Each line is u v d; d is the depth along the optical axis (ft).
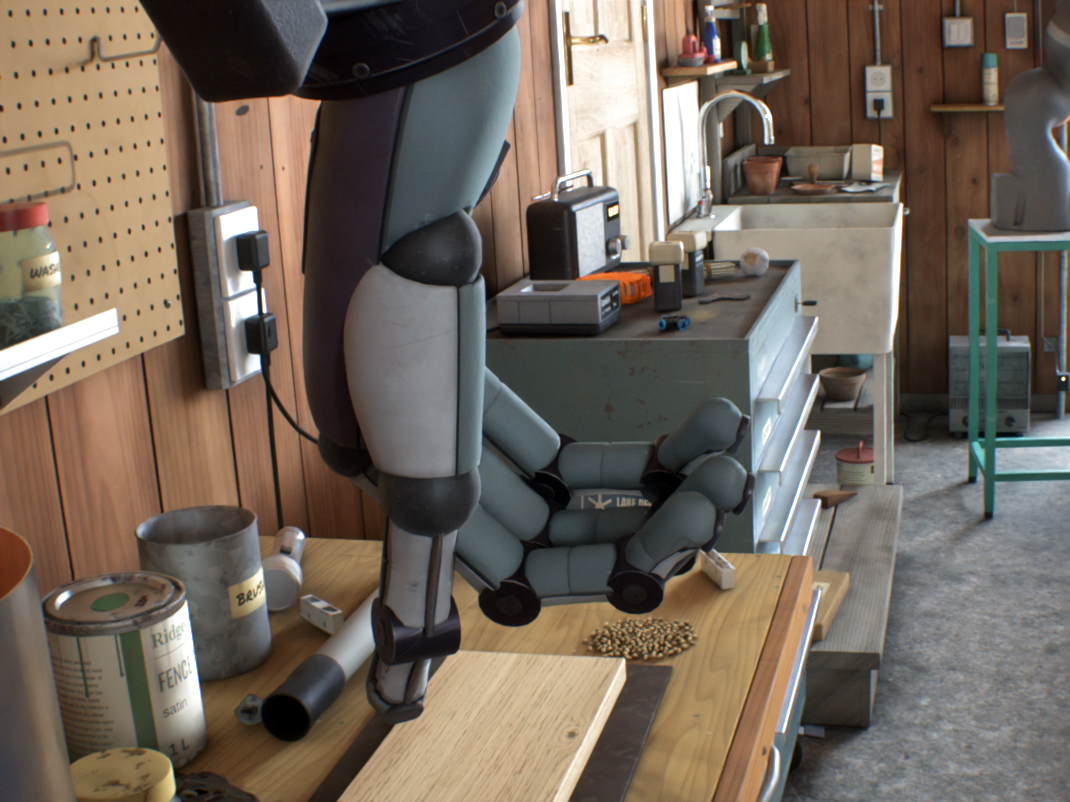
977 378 14.331
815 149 16.542
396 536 1.095
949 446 15.887
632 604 1.178
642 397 6.677
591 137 10.408
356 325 1.025
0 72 3.742
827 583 10.345
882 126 16.649
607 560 1.174
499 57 0.991
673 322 6.942
